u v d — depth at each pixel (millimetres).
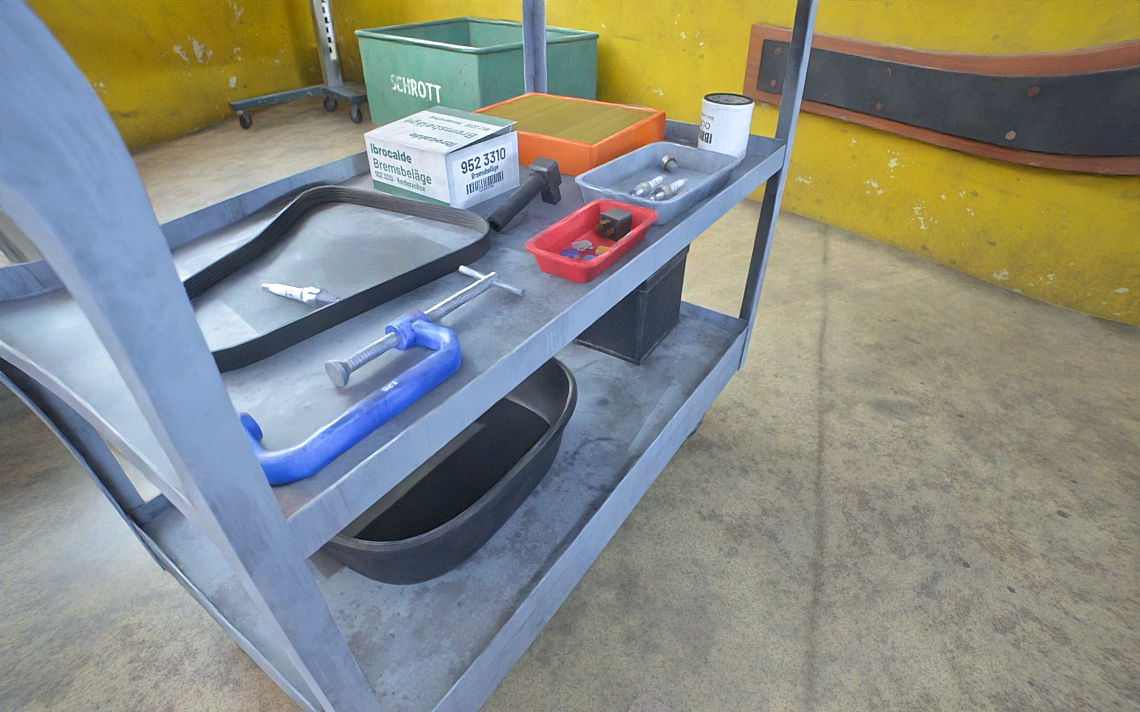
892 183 1797
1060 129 1396
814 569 921
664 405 936
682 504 1027
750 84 1949
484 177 743
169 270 213
